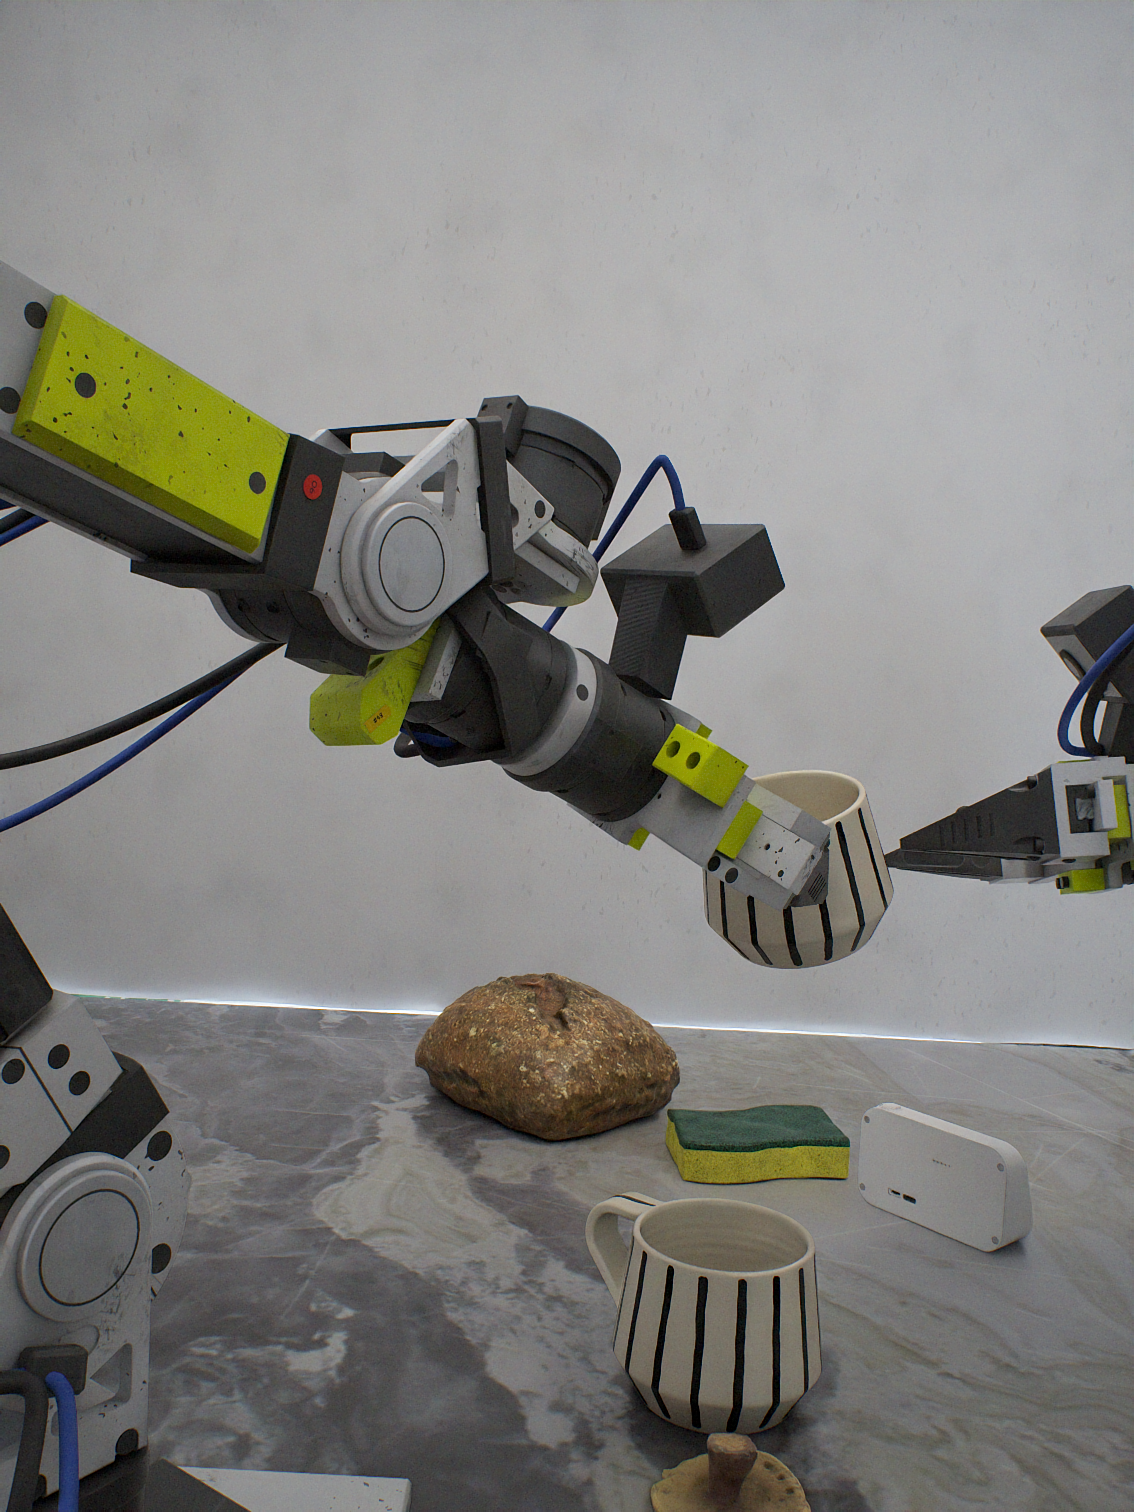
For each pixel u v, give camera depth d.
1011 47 1.158
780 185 1.174
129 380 0.379
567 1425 0.591
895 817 1.208
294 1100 0.981
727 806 0.556
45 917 1.225
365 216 1.177
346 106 1.170
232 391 1.192
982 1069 1.138
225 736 1.214
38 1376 0.368
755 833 0.567
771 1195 0.852
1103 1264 0.777
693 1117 0.906
